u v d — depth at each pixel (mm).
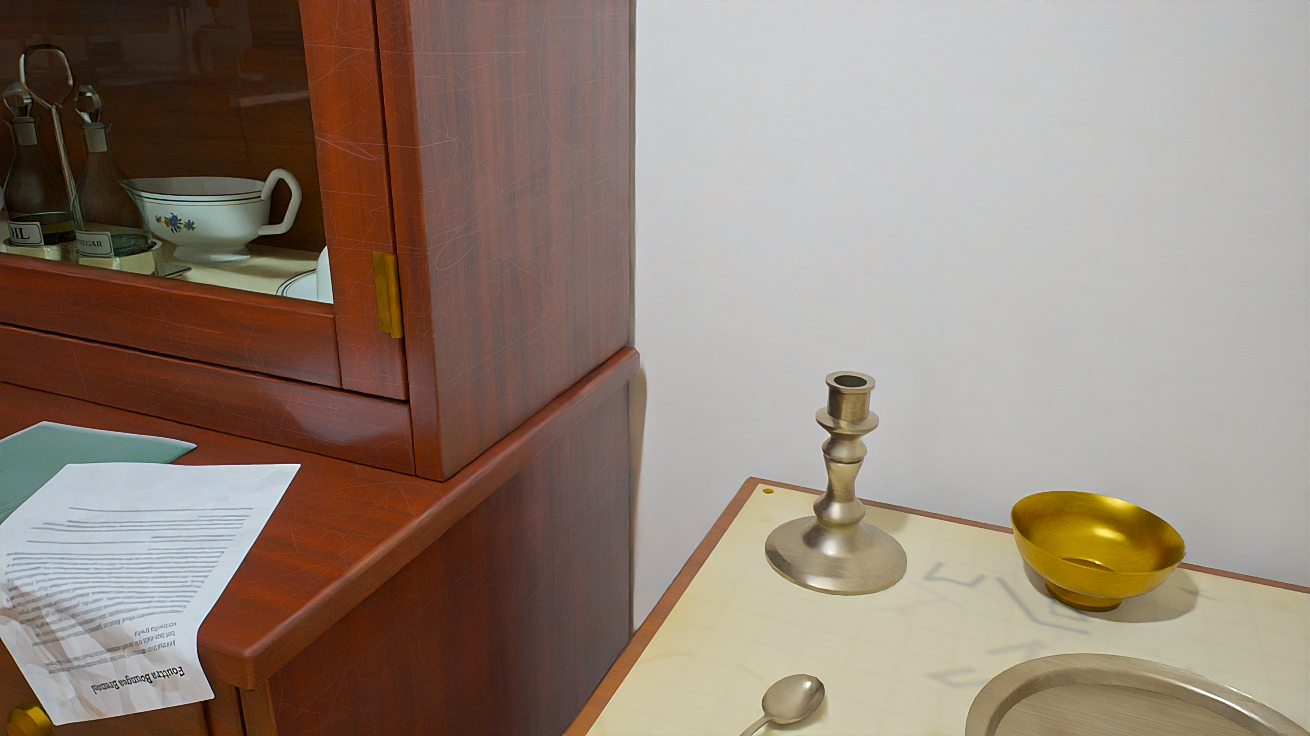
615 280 813
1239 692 568
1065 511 718
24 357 747
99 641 498
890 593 682
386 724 598
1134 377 717
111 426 695
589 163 737
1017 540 670
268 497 599
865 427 669
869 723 561
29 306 724
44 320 723
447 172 570
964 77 696
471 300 614
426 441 610
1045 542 706
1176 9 632
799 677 584
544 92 659
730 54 757
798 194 772
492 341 645
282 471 631
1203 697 572
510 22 608
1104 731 552
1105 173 680
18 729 537
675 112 791
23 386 763
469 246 603
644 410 897
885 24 705
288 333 627
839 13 716
